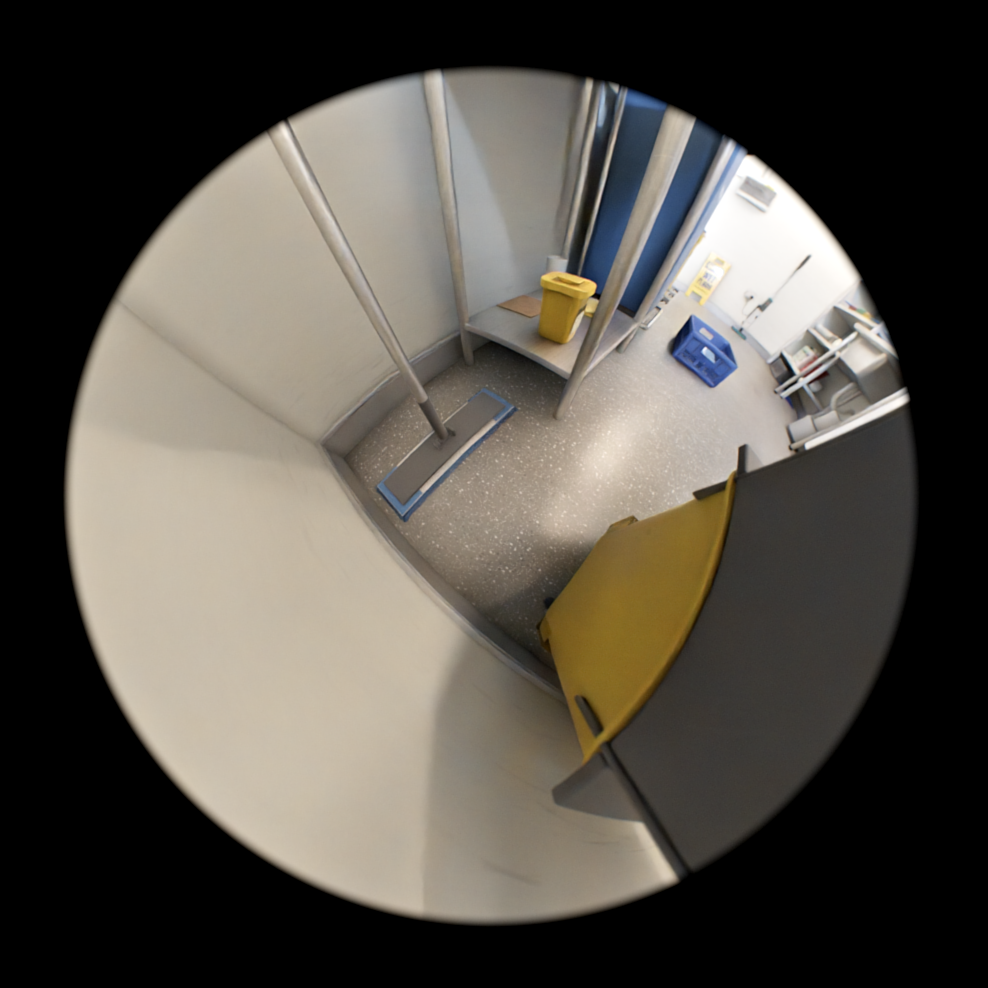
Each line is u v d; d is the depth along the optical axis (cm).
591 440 47.1
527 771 7.9
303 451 28.6
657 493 42.8
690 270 88.0
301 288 14.5
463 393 51.7
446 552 39.8
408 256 22.2
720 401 55.2
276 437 21.9
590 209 28.5
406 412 50.3
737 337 92.4
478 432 46.4
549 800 5.4
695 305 102.5
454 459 44.4
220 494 8.0
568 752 11.5
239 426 13.9
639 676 7.3
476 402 47.7
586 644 14.0
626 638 10.7
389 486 41.5
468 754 7.8
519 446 46.5
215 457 8.7
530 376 53.6
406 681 11.4
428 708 10.2
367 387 39.8
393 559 29.6
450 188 11.5
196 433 7.0
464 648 22.1
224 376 13.0
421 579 29.3
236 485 10.1
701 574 8.4
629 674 8.0
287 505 15.8
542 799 5.4
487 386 52.4
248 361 15.2
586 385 52.9
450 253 23.6
